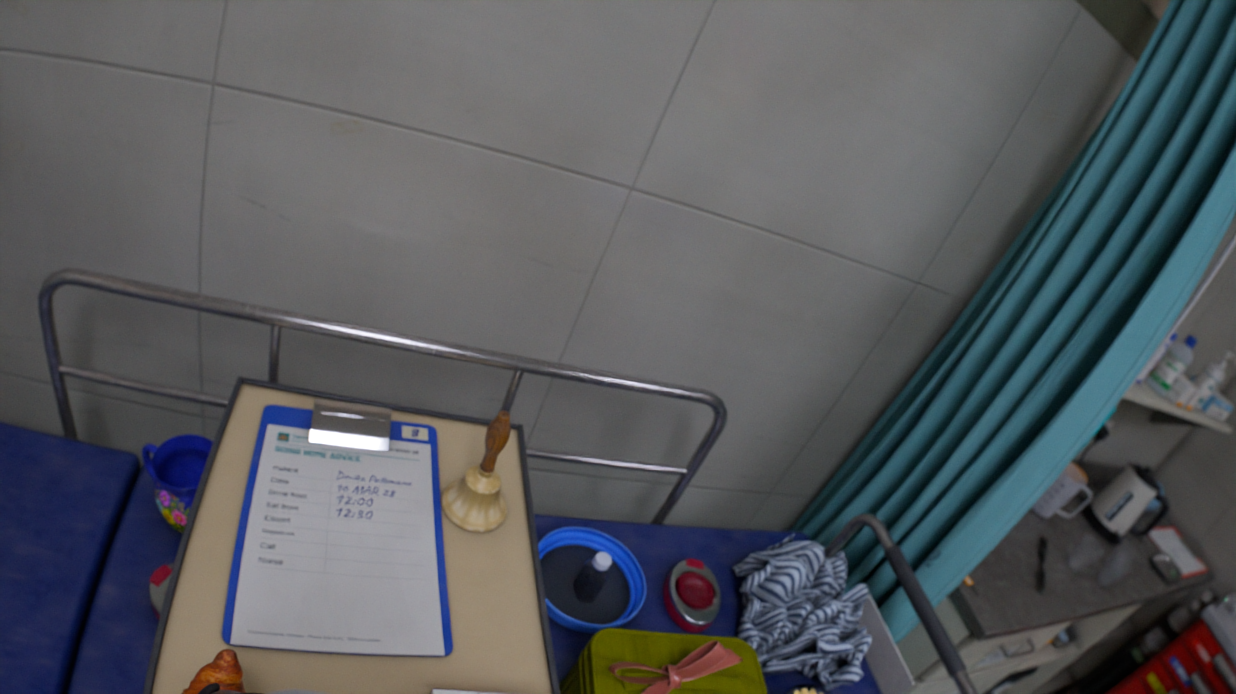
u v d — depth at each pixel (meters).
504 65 0.767
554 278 0.981
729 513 1.472
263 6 0.638
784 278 1.083
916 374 1.286
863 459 1.422
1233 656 1.274
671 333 1.100
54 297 0.763
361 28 0.691
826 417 1.338
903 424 1.227
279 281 0.866
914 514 1.137
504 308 0.993
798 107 0.894
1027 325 0.985
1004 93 0.945
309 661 0.512
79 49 0.581
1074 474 1.639
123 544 0.647
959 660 0.889
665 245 0.991
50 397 0.859
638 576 0.966
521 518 0.769
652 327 1.083
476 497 0.713
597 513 1.359
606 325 1.059
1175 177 0.799
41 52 0.560
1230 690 1.244
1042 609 1.235
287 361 0.952
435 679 0.555
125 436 0.952
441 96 0.771
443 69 0.750
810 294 1.118
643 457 1.279
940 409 1.153
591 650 0.691
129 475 0.729
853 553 1.298
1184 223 0.804
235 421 0.688
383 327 0.960
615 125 0.853
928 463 1.154
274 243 0.829
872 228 1.059
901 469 1.233
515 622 0.646
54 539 0.593
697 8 0.775
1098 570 1.471
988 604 1.183
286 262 0.852
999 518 1.003
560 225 0.928
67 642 0.515
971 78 0.917
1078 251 0.911
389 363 1.003
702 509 1.436
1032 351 0.963
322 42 0.687
